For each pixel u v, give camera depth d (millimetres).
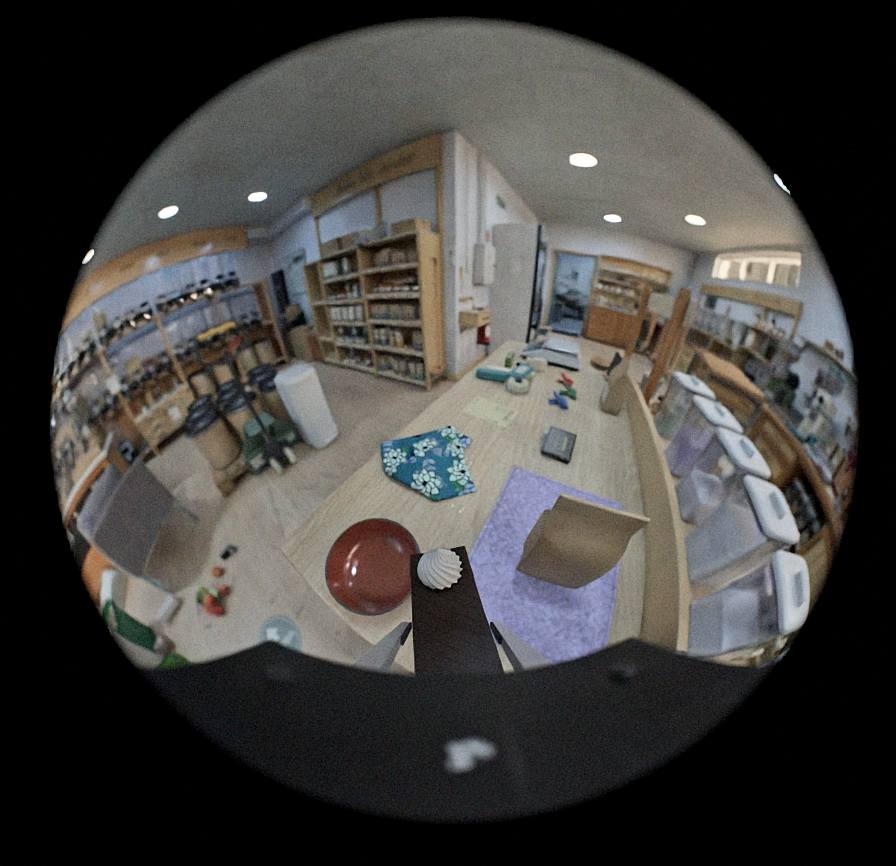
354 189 1688
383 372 2749
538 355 956
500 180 1956
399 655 200
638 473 441
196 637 400
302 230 2431
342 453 1711
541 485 431
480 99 605
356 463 1628
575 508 199
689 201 1028
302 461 1619
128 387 966
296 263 2893
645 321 3762
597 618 218
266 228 2442
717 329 1942
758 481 147
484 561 313
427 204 1607
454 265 1901
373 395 2468
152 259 840
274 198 1591
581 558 204
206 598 564
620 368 601
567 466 476
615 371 617
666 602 173
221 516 1094
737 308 1560
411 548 309
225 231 1700
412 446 509
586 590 256
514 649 75
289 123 489
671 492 291
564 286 6934
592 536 200
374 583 277
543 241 2199
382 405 2292
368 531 327
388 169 1425
